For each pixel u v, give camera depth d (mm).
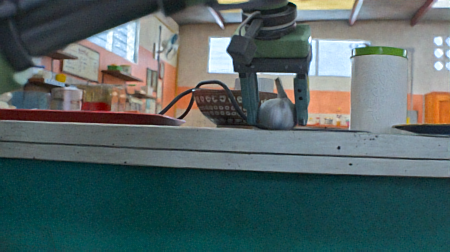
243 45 584
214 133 674
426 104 7995
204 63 8569
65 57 4133
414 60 8164
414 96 8149
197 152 676
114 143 689
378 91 964
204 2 320
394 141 646
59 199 854
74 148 696
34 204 859
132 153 686
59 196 854
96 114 782
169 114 8290
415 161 642
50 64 4181
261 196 814
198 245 823
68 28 295
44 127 702
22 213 862
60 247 851
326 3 7361
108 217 842
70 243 849
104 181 845
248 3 329
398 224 787
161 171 834
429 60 8134
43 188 858
